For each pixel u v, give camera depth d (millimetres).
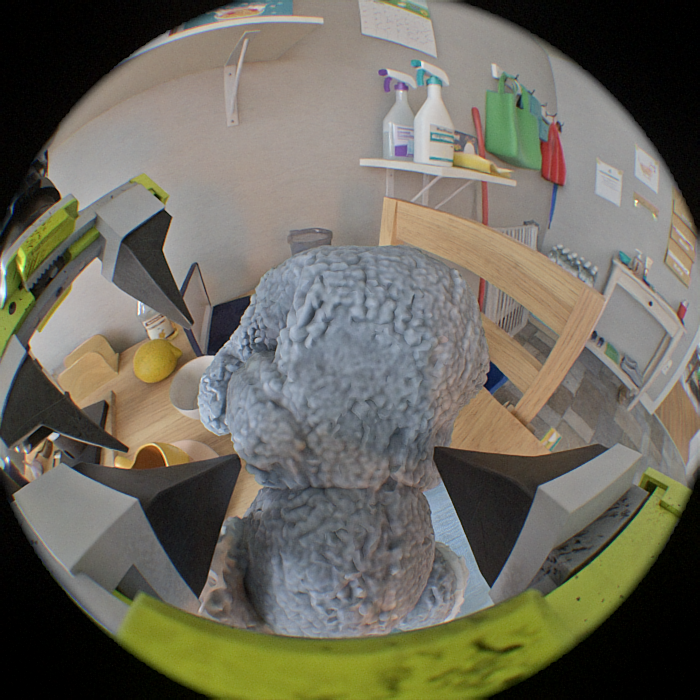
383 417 87
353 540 67
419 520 82
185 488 51
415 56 323
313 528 72
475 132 603
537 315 278
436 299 91
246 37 112
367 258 92
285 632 52
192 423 326
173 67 116
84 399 344
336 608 53
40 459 202
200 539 50
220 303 549
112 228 73
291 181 481
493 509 50
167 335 445
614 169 576
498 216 969
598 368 1278
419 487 92
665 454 578
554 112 650
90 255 73
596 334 1215
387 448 89
